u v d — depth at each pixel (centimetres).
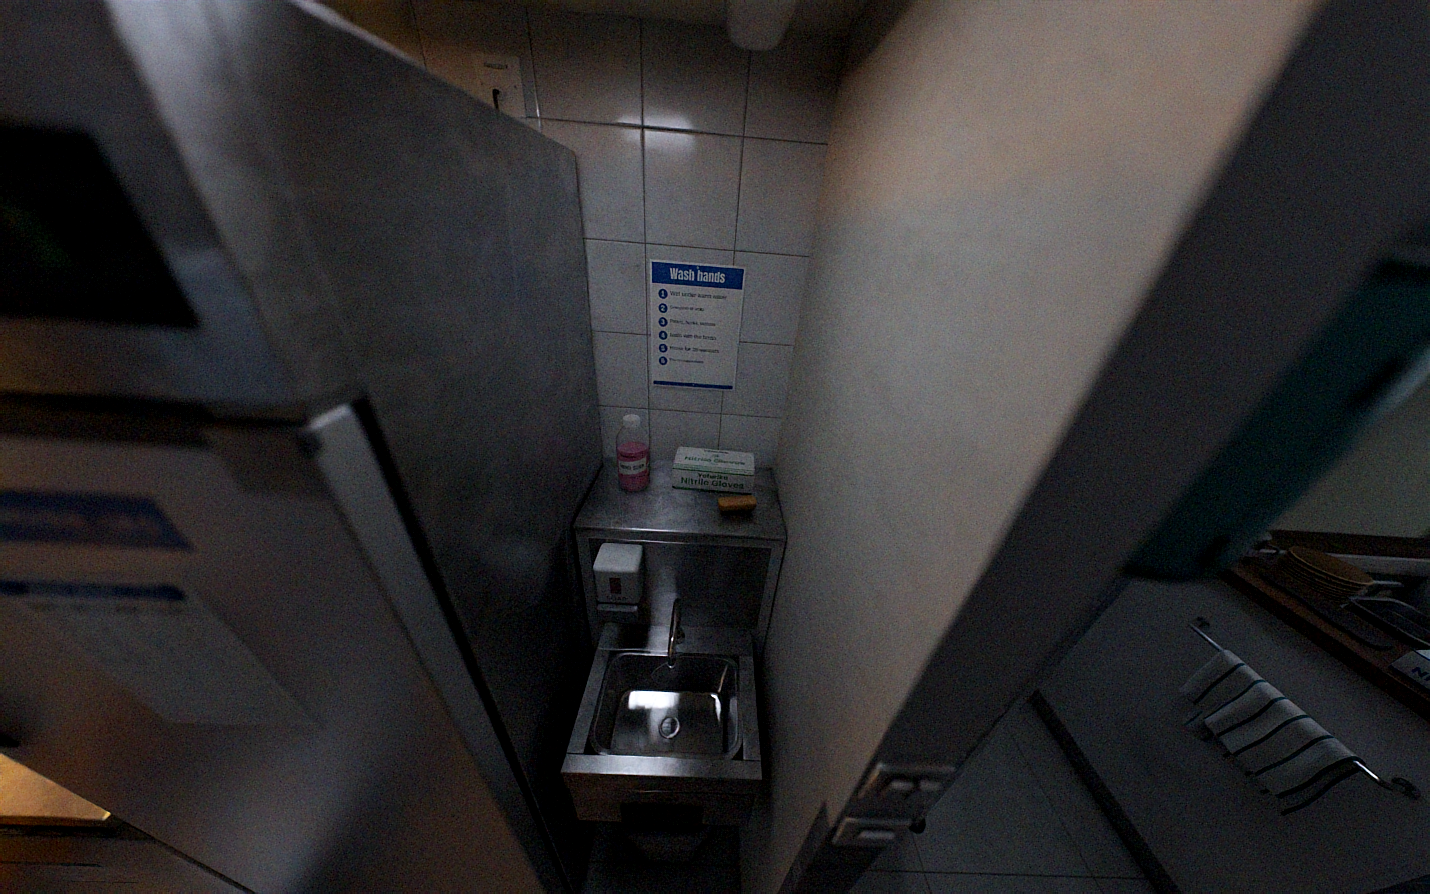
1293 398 25.5
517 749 66.6
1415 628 103.4
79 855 74.5
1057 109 23.5
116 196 21.5
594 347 96.5
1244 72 15.1
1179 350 19.6
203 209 22.0
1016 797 149.8
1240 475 28.3
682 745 90.3
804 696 68.1
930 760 42.3
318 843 70.5
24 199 21.5
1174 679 129.1
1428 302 22.0
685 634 101.7
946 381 32.9
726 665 96.9
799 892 66.9
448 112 40.4
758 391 102.1
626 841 131.2
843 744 49.7
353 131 30.3
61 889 86.0
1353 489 227.1
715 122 74.5
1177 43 17.4
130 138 20.4
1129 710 141.7
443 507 43.6
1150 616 137.1
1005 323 26.6
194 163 21.3
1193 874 121.2
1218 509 29.7
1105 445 22.4
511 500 59.0
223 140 22.5
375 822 65.3
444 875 79.6
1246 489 28.7
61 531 32.7
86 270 23.3
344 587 36.1
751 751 79.7
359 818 64.4
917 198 39.8
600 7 65.2
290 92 25.8
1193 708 120.6
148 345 25.9
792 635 79.3
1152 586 137.0
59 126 20.0
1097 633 154.7
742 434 108.6
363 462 33.3
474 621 51.2
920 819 127.6
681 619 102.6
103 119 20.0
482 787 58.1
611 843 130.5
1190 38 16.9
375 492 34.7
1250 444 27.3
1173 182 17.2
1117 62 20.1
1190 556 32.1
